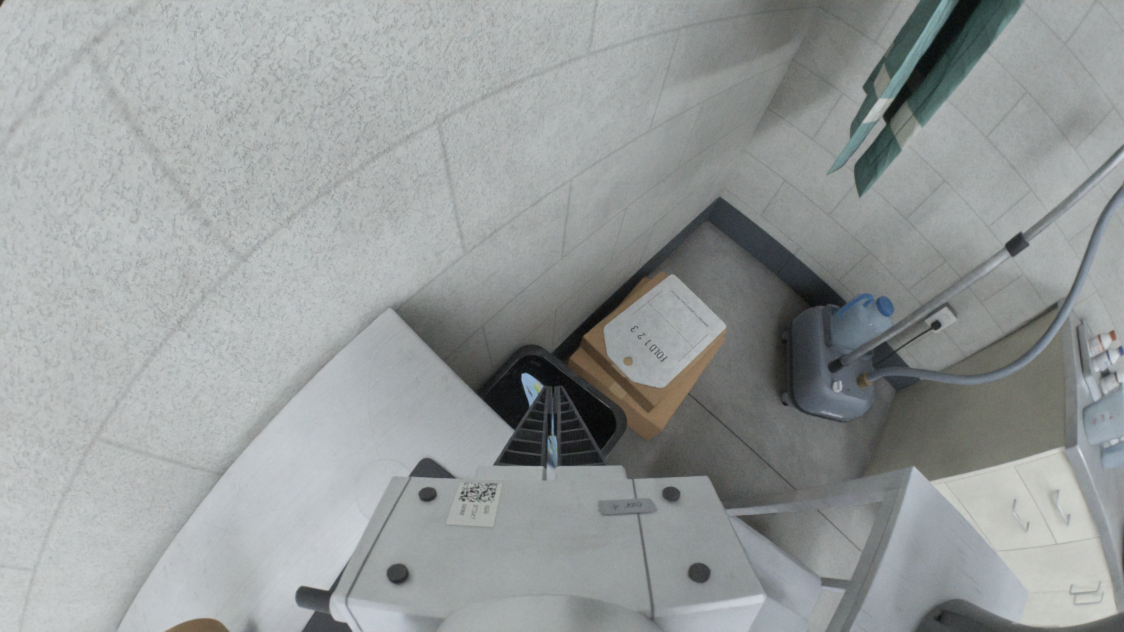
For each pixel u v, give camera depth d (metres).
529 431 0.183
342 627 0.278
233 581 0.272
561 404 0.209
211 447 0.300
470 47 0.255
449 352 0.640
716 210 1.565
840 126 0.944
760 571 0.947
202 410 0.267
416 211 0.360
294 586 0.286
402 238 0.371
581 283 0.939
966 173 0.729
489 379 0.858
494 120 0.347
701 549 0.105
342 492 0.325
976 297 0.935
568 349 1.306
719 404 1.341
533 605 0.076
